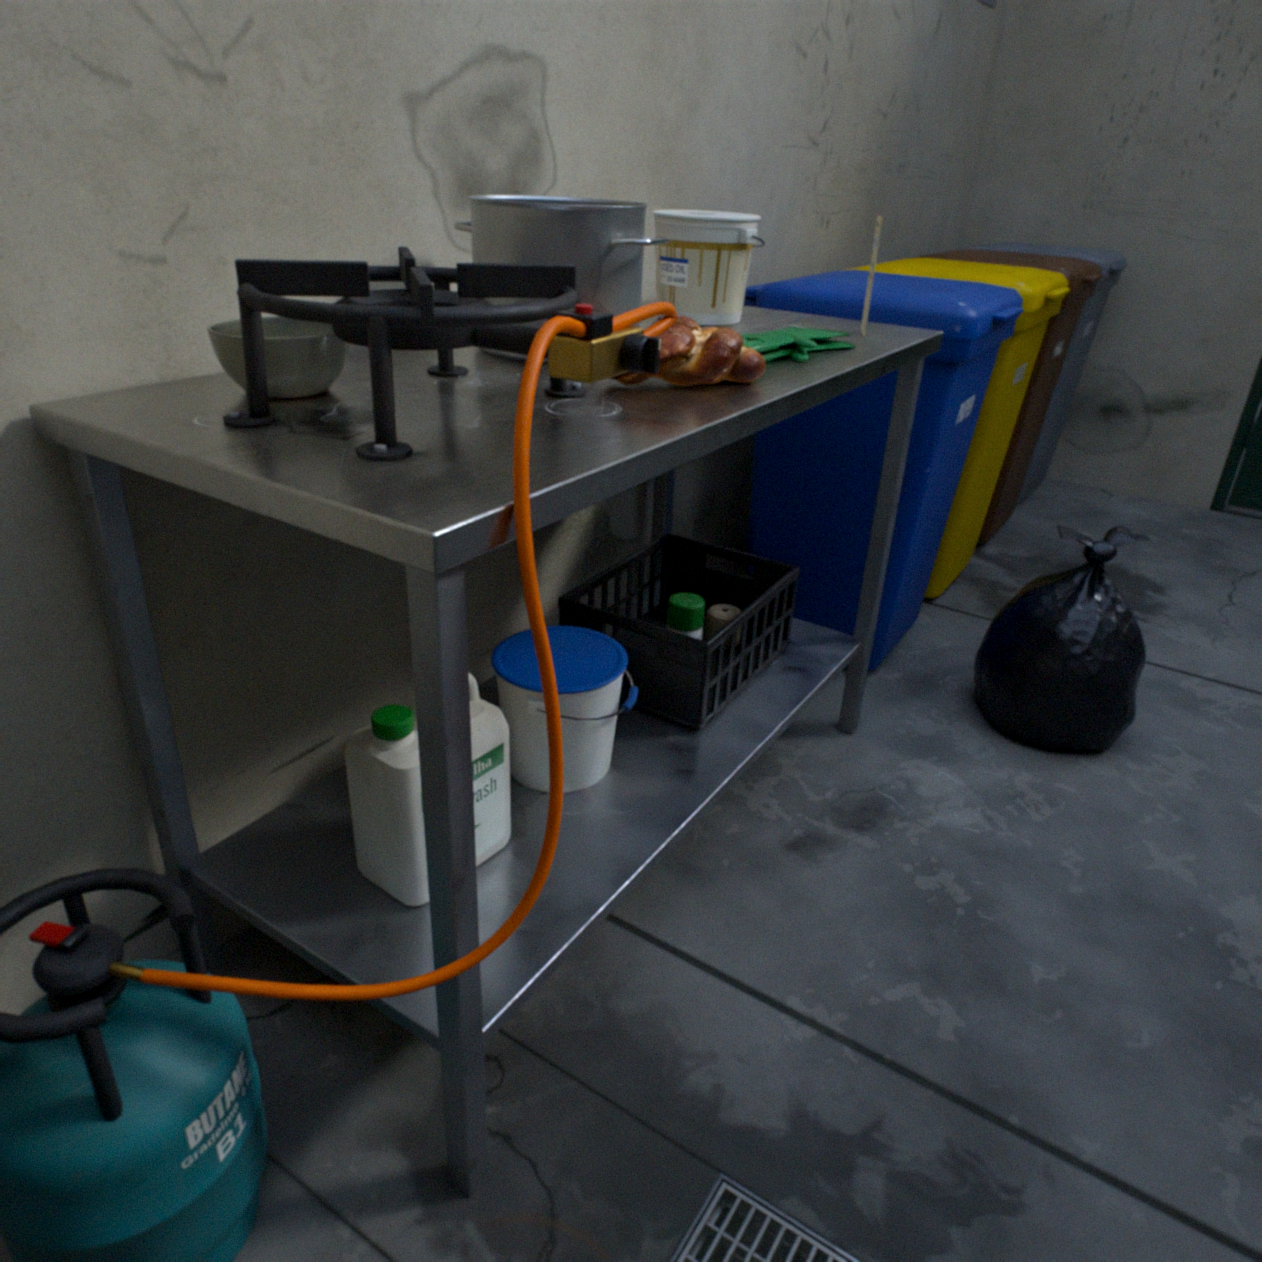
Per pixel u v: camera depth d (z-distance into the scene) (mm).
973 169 3515
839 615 2207
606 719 1399
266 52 1087
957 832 1736
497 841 1283
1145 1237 1084
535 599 773
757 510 2214
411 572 747
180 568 1181
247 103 1085
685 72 1794
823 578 2190
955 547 2565
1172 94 3149
